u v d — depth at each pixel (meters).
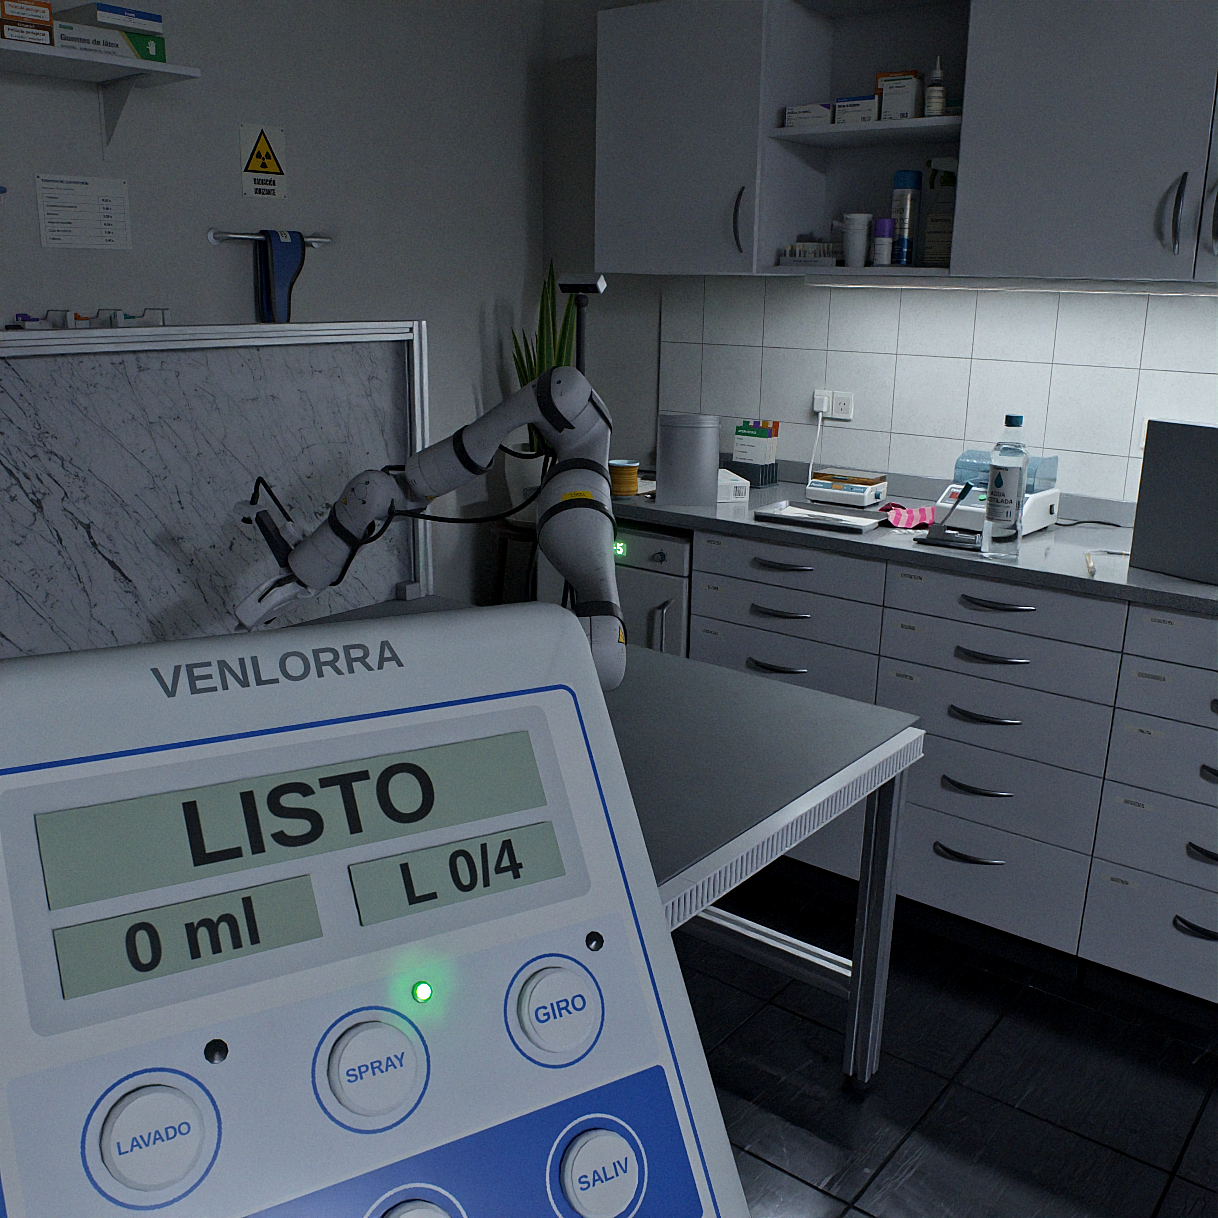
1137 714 2.188
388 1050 0.215
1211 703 2.099
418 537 2.589
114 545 2.064
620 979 0.247
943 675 2.426
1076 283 2.364
